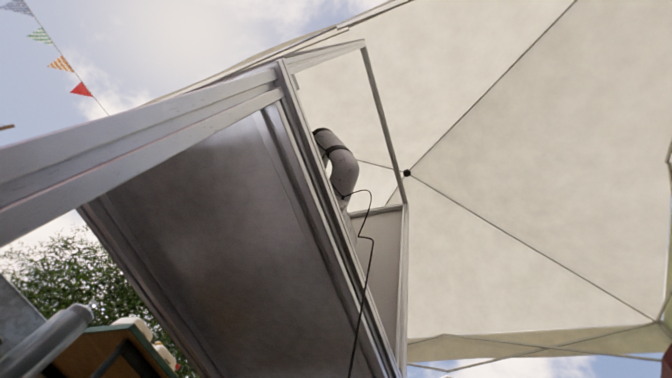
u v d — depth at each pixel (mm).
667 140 1766
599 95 1813
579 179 2076
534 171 2201
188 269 820
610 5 1620
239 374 1000
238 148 624
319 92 2164
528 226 2463
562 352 2341
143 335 1164
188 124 336
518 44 1887
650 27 1582
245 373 990
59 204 201
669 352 999
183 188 699
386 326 1134
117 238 762
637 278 2221
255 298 818
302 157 582
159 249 808
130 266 785
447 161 2593
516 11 1732
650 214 1983
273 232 704
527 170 2224
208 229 741
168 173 689
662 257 2072
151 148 273
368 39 1879
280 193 652
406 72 2017
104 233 748
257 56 1888
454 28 1806
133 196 742
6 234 174
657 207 1947
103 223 738
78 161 227
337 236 661
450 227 2752
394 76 2040
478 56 1936
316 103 2235
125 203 758
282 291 785
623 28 1633
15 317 999
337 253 641
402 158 2748
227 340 929
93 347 1248
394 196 2970
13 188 190
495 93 2135
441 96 2168
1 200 183
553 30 1799
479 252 2662
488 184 2456
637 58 1660
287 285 771
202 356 927
